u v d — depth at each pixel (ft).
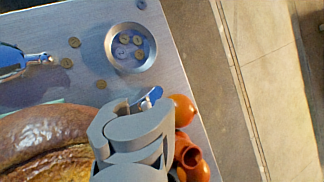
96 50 1.056
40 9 0.938
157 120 0.482
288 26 6.048
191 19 4.565
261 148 5.820
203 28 4.719
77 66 1.019
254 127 5.648
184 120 1.034
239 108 5.348
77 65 1.019
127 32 1.112
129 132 0.428
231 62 5.148
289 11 6.035
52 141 0.633
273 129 5.982
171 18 4.345
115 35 1.085
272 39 5.763
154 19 1.187
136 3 1.136
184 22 4.489
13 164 0.579
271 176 6.055
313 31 6.630
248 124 5.532
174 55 1.257
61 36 0.981
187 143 1.017
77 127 0.703
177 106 1.025
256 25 5.454
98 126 0.463
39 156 0.620
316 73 6.824
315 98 6.873
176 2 4.379
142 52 1.144
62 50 0.986
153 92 0.916
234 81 5.225
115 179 0.319
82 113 0.774
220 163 5.157
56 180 0.615
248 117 5.519
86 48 1.034
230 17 5.041
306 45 6.493
